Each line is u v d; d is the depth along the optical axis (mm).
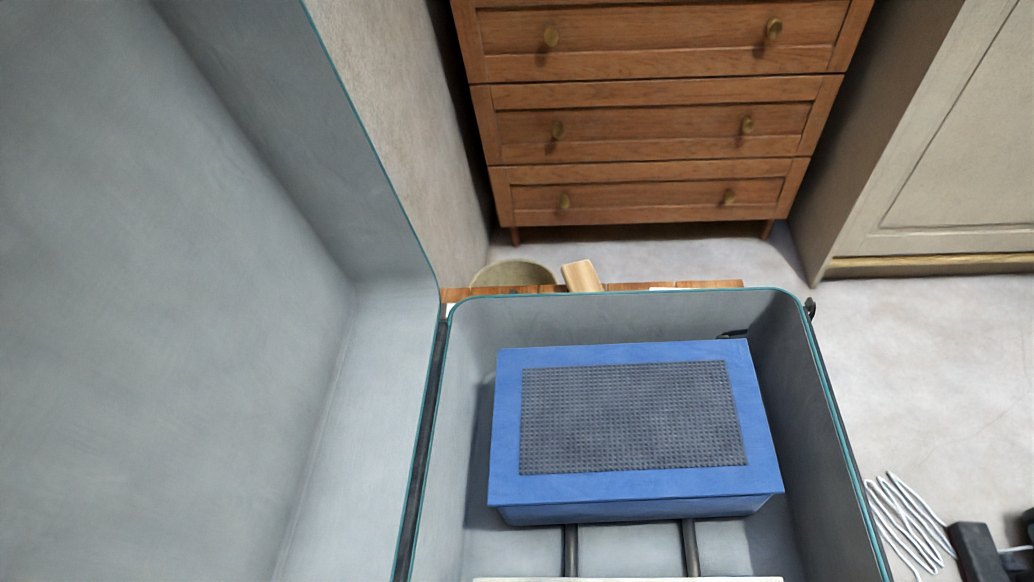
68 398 246
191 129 328
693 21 932
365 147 383
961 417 1141
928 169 1043
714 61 989
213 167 345
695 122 1104
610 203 1288
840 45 969
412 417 450
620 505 485
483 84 1021
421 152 886
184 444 310
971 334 1262
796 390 535
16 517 222
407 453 431
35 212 236
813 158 1304
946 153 1012
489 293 766
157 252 298
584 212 1304
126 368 276
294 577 384
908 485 1059
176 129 316
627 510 501
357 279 508
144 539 281
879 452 1099
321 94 348
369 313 520
